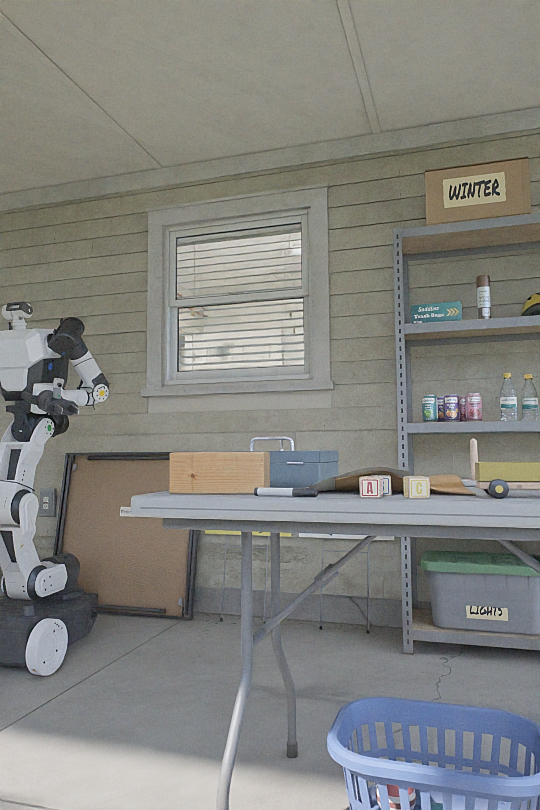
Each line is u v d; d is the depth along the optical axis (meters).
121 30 2.300
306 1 2.159
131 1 2.153
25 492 2.479
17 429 2.575
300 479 1.433
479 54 2.455
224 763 1.200
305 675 2.237
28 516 2.447
